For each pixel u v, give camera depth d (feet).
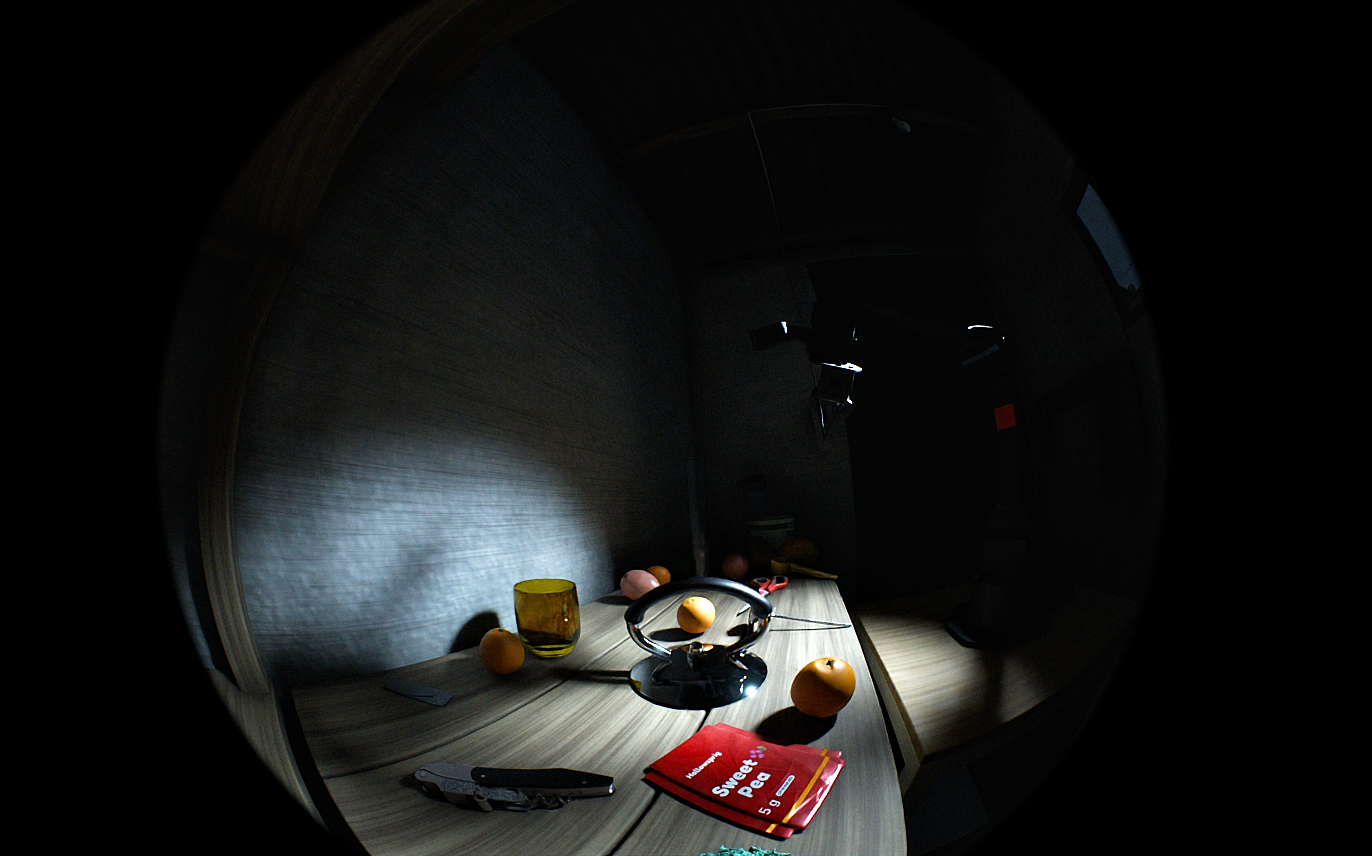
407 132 0.599
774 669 0.838
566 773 0.367
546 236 1.719
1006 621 0.665
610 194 2.618
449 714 0.507
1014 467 0.888
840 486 3.425
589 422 2.062
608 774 0.411
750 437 3.962
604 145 2.513
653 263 3.551
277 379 0.422
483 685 0.706
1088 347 0.840
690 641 1.157
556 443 1.740
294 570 0.426
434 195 0.903
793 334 1.132
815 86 1.442
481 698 0.632
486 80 0.867
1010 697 0.311
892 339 3.528
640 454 2.697
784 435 3.790
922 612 1.299
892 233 3.041
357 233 0.605
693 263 4.245
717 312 4.378
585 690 0.776
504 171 1.296
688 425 4.017
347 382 0.689
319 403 0.587
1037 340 1.829
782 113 1.798
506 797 0.262
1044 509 1.966
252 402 0.331
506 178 1.323
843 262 3.686
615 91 1.788
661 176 2.978
